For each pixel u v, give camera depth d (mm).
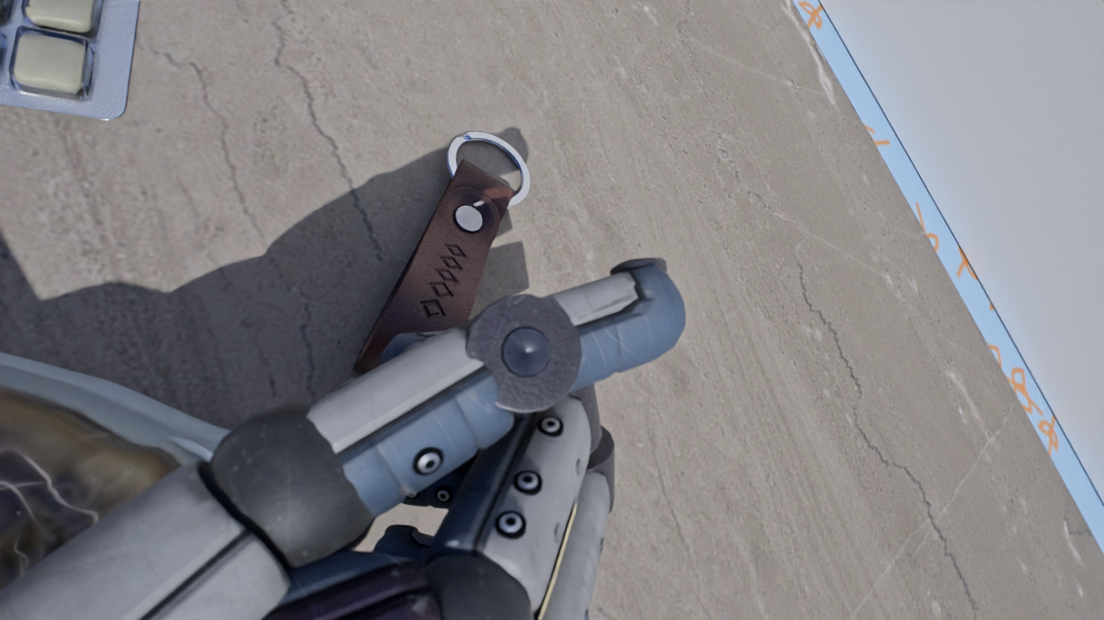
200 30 183
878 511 259
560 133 237
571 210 228
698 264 251
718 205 267
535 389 71
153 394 151
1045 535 311
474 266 182
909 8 327
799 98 321
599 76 256
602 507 95
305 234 180
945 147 340
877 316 297
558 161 232
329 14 205
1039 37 290
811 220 295
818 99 329
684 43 289
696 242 254
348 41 205
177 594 53
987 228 340
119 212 159
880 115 357
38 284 146
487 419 69
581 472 85
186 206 167
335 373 172
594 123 247
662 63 277
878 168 337
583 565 84
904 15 330
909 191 347
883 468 268
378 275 187
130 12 174
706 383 235
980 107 320
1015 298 343
